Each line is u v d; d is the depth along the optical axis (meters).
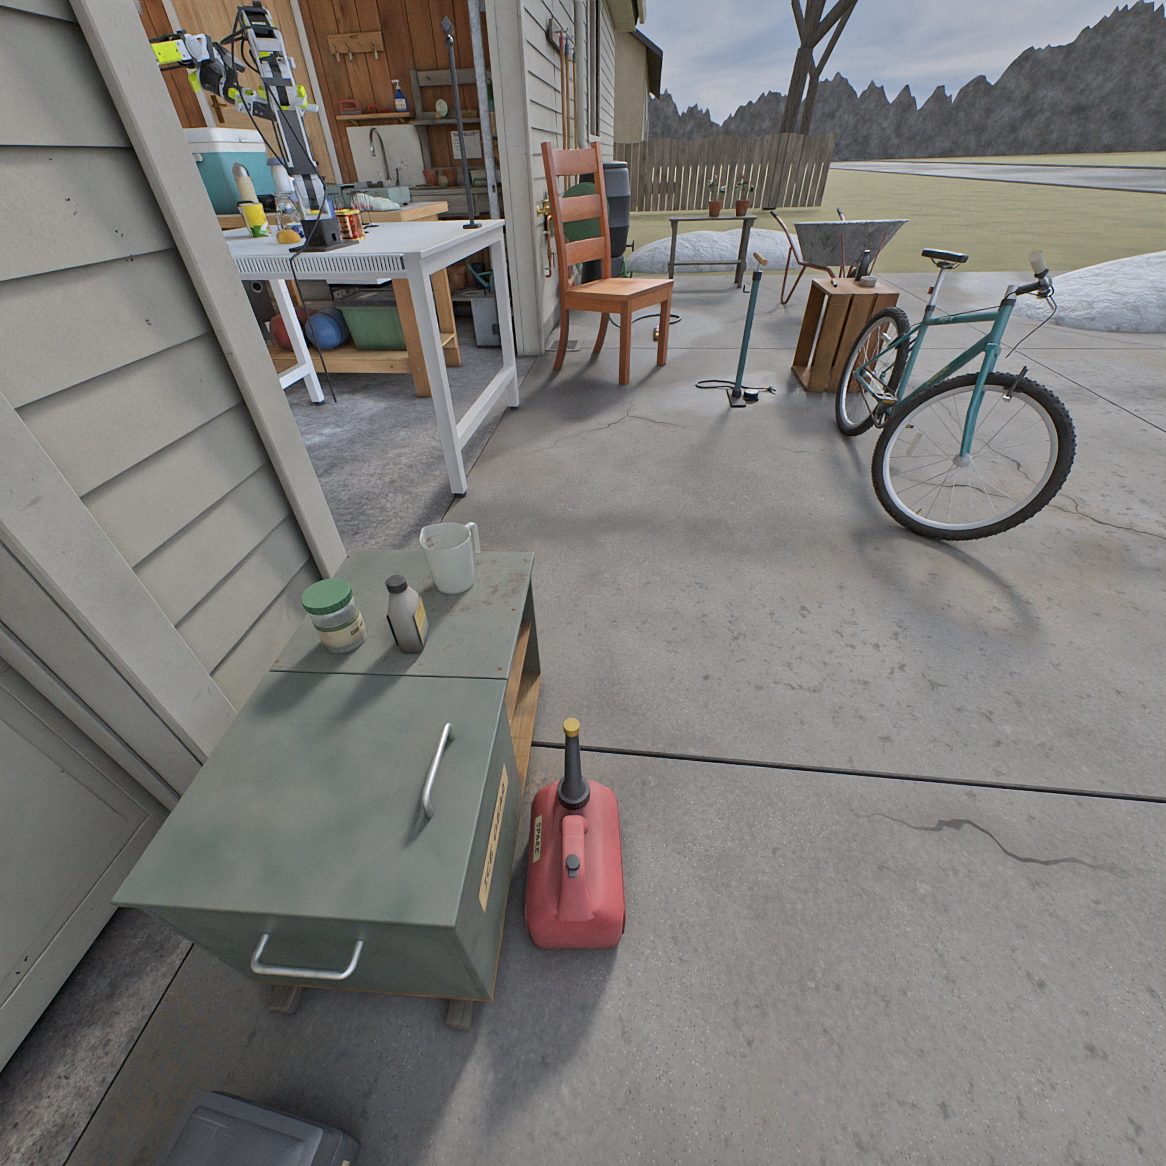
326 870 0.587
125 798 0.917
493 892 0.776
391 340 2.922
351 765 0.689
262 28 1.378
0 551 0.583
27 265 0.598
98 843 0.870
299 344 2.682
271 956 0.702
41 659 0.717
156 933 0.902
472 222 1.979
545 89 3.297
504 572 1.003
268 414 0.950
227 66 1.661
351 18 3.395
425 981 0.731
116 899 0.570
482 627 0.887
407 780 0.669
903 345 1.984
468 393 2.964
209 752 0.858
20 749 0.750
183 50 1.545
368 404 2.877
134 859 0.936
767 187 11.133
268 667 1.039
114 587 0.685
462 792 0.654
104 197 0.682
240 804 0.651
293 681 0.805
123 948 0.886
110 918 0.922
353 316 2.851
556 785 0.925
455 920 0.545
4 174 0.577
